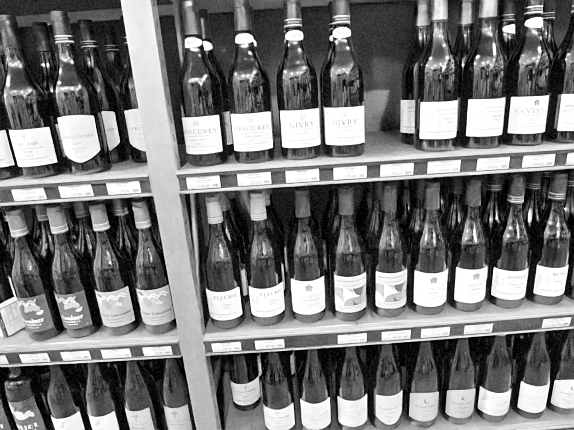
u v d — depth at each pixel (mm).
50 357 865
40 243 929
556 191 836
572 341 946
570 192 927
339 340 868
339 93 736
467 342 939
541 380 946
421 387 947
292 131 758
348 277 848
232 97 743
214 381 1025
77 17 994
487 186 939
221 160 784
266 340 862
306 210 833
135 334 885
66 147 758
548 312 866
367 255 955
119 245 929
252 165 758
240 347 867
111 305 856
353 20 1044
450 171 761
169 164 744
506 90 780
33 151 752
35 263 845
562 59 752
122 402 995
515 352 1041
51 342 872
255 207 828
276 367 938
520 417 995
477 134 768
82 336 883
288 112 749
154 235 855
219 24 1038
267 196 929
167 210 771
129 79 812
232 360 1028
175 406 945
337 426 1008
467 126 778
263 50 1061
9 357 862
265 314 875
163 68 711
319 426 970
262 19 1038
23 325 928
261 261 839
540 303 895
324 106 769
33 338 875
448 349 1021
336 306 885
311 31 1050
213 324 893
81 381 1037
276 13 1034
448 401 978
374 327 858
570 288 903
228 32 1045
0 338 896
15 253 834
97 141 769
